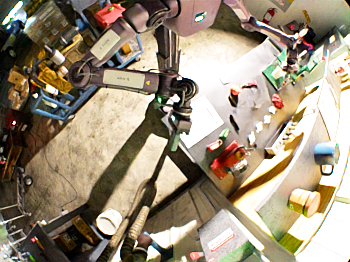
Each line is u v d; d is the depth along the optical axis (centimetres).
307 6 58.9
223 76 85.5
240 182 76.6
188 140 79.9
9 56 153.0
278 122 81.4
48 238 58.7
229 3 40.5
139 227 67.8
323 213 15.9
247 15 46.1
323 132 28.2
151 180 152.1
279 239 23.9
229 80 85.2
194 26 43.0
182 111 39.6
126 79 36.8
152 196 119.0
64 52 95.0
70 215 113.3
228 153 77.7
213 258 31.3
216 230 45.7
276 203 25.9
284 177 27.1
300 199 21.0
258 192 57.1
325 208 16.4
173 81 38.5
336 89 31.2
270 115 82.1
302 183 26.2
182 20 37.6
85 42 113.5
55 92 112.4
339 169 18.8
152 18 28.9
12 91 143.5
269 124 81.3
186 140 79.9
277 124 81.3
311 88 77.0
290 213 25.1
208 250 37.0
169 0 26.6
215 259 30.4
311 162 27.0
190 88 36.1
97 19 93.7
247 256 28.8
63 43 81.3
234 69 86.4
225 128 81.0
